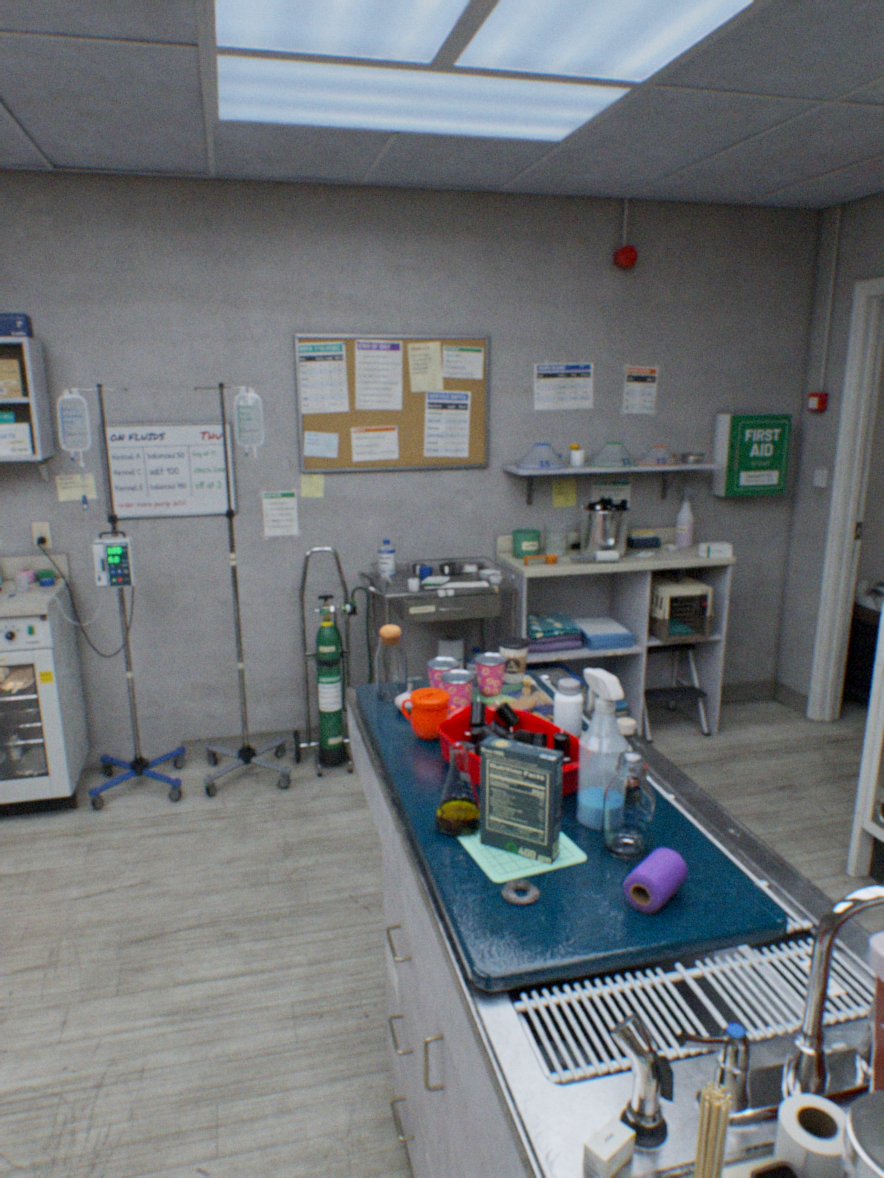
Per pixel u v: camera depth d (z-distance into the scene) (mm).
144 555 3660
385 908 1908
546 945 1183
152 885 2934
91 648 3702
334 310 3604
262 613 3850
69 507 3537
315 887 2919
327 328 3615
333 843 3198
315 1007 2356
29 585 3368
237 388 3337
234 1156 1899
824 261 4039
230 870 3023
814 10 1873
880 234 3683
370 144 2936
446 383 3786
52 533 3546
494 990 1131
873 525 4553
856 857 2931
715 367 4100
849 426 3938
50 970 2508
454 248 3662
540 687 2180
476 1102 1112
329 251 3541
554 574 3702
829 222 3987
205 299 3469
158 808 3467
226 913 2778
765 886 1384
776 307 4101
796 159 3159
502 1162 1002
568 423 3986
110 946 2616
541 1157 890
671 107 2551
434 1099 1473
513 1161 954
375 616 3987
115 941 2639
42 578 3473
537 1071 1002
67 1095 2064
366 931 2683
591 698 1492
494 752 1381
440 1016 1311
